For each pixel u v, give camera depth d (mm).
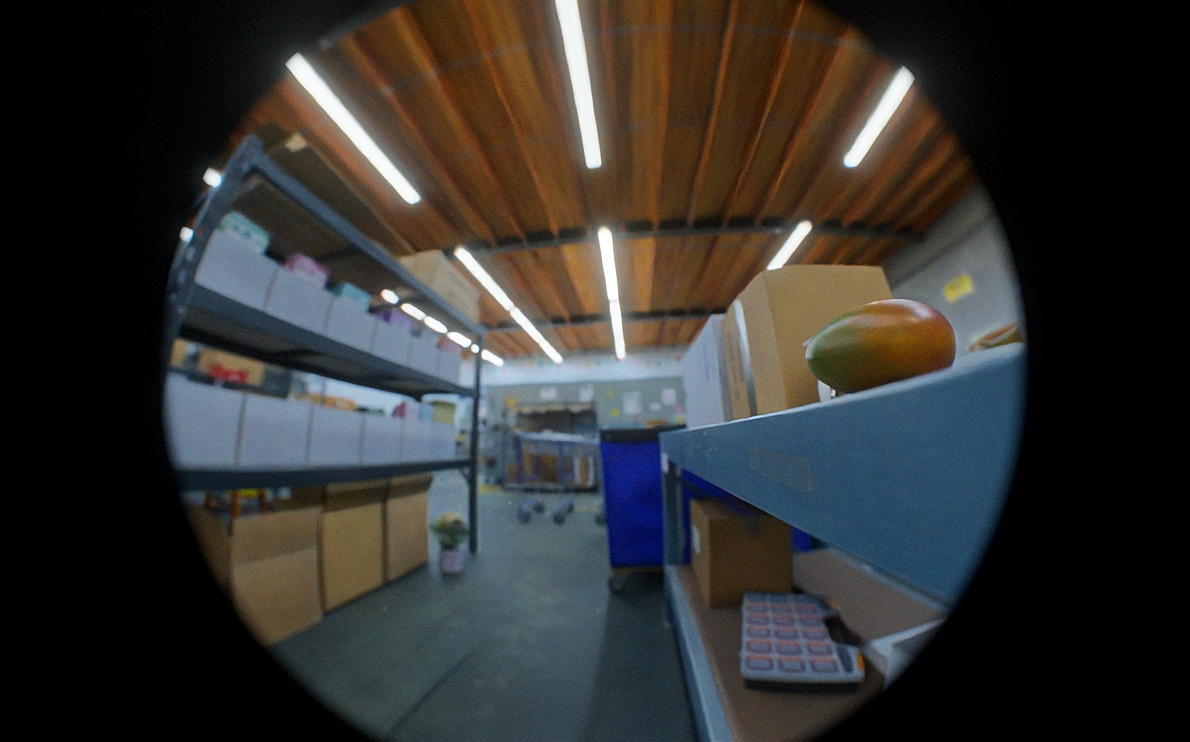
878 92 2296
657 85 2767
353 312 1318
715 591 811
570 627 1134
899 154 2938
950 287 3928
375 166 3528
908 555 100
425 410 1856
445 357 2129
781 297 527
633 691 741
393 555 1471
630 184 4294
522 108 3025
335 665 675
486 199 4479
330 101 2054
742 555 824
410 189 3495
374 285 1641
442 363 2088
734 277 6995
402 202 4311
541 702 693
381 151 2881
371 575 1293
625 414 5413
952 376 86
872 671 385
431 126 3099
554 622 1172
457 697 673
